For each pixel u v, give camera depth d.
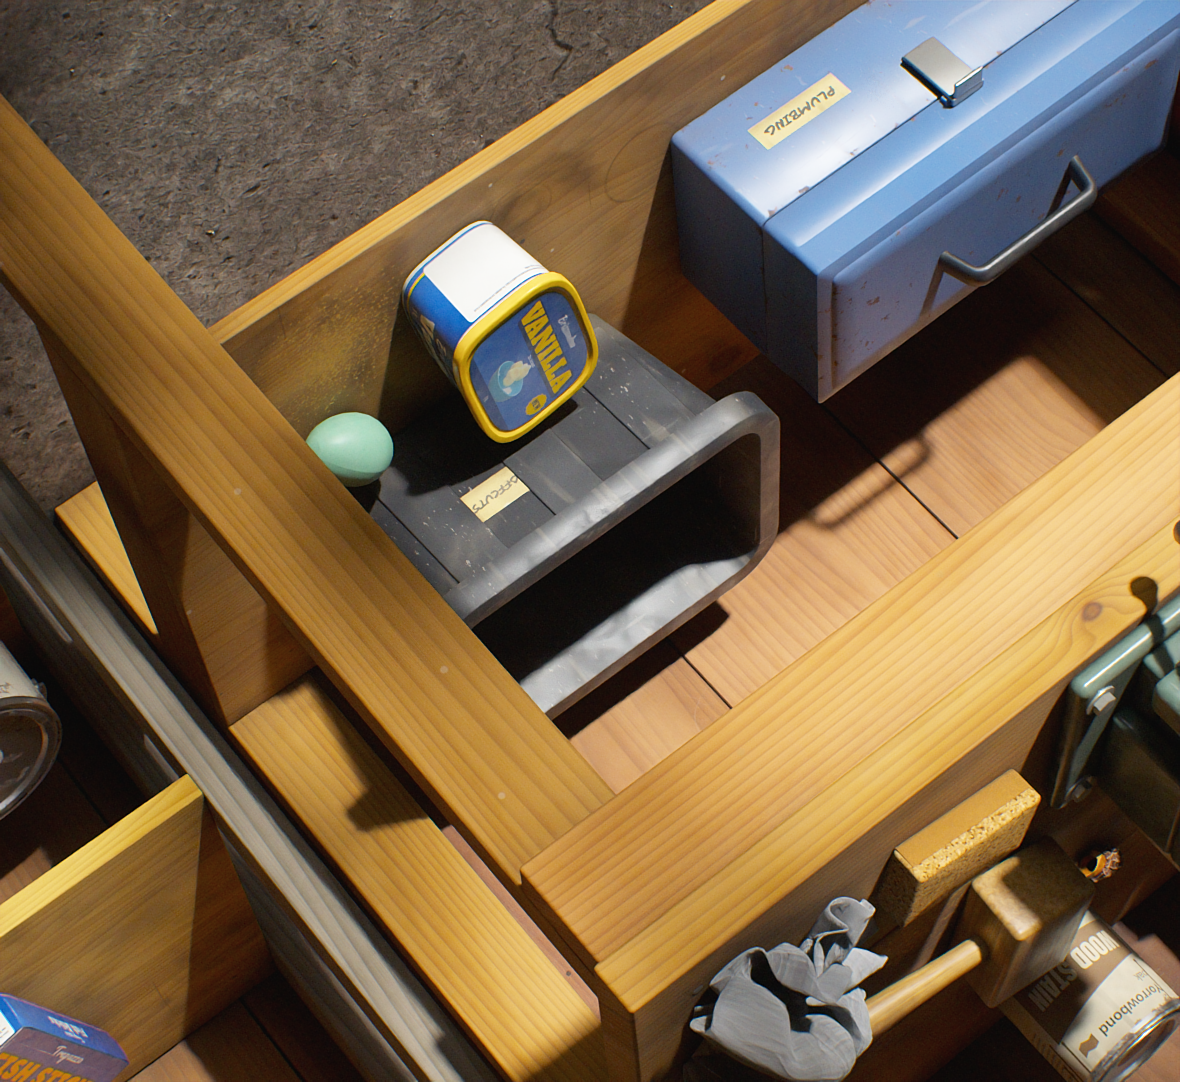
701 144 2.130
